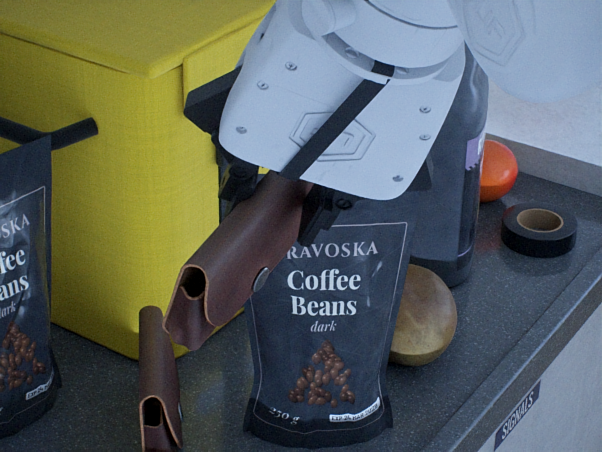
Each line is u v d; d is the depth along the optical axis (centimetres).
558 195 136.6
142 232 105.9
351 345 99.0
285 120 69.7
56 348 113.8
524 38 52.3
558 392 125.7
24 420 104.8
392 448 104.1
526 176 139.7
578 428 135.5
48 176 100.4
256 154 72.0
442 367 112.7
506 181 132.1
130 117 101.1
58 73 103.1
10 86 106.8
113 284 109.6
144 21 103.8
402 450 103.9
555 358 117.3
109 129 102.5
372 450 103.9
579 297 118.9
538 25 51.9
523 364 110.8
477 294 121.7
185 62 99.7
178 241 107.3
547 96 53.7
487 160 131.7
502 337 116.4
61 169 107.4
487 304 120.5
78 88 102.6
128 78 99.6
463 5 54.8
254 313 99.9
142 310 105.9
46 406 106.4
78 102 103.2
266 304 98.5
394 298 100.1
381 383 103.7
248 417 104.8
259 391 103.5
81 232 109.2
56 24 103.2
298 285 97.5
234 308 79.8
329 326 98.5
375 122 69.0
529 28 52.1
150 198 104.5
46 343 102.7
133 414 106.9
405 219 97.0
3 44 105.3
